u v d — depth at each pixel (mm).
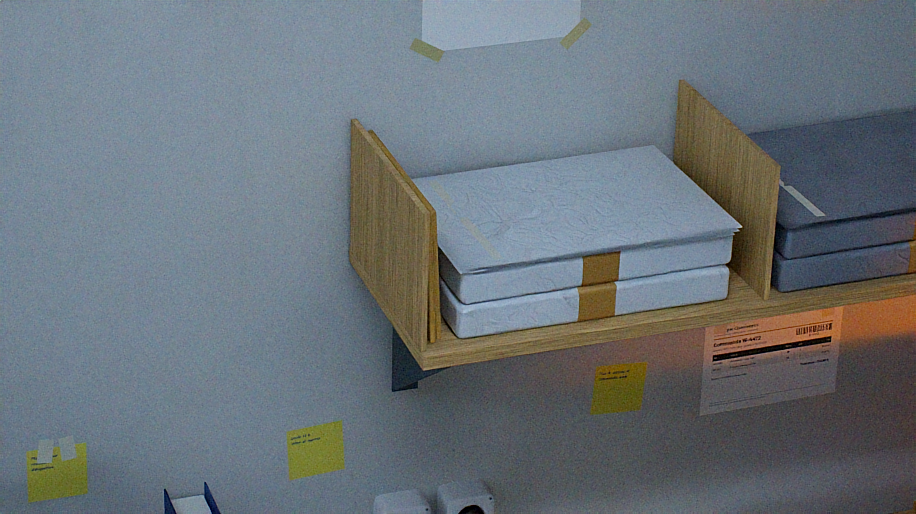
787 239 2886
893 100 3207
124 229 2905
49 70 2788
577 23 2994
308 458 3130
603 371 3230
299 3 2859
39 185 2844
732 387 3315
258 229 2966
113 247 2910
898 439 3456
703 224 2866
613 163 3020
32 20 2756
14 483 3000
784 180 2983
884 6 3140
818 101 3167
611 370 3234
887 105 3207
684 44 3062
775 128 3162
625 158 3034
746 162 2898
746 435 3359
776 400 3350
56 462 3006
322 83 2913
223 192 2929
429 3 2914
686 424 3316
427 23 2923
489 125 3015
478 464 3226
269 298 3012
